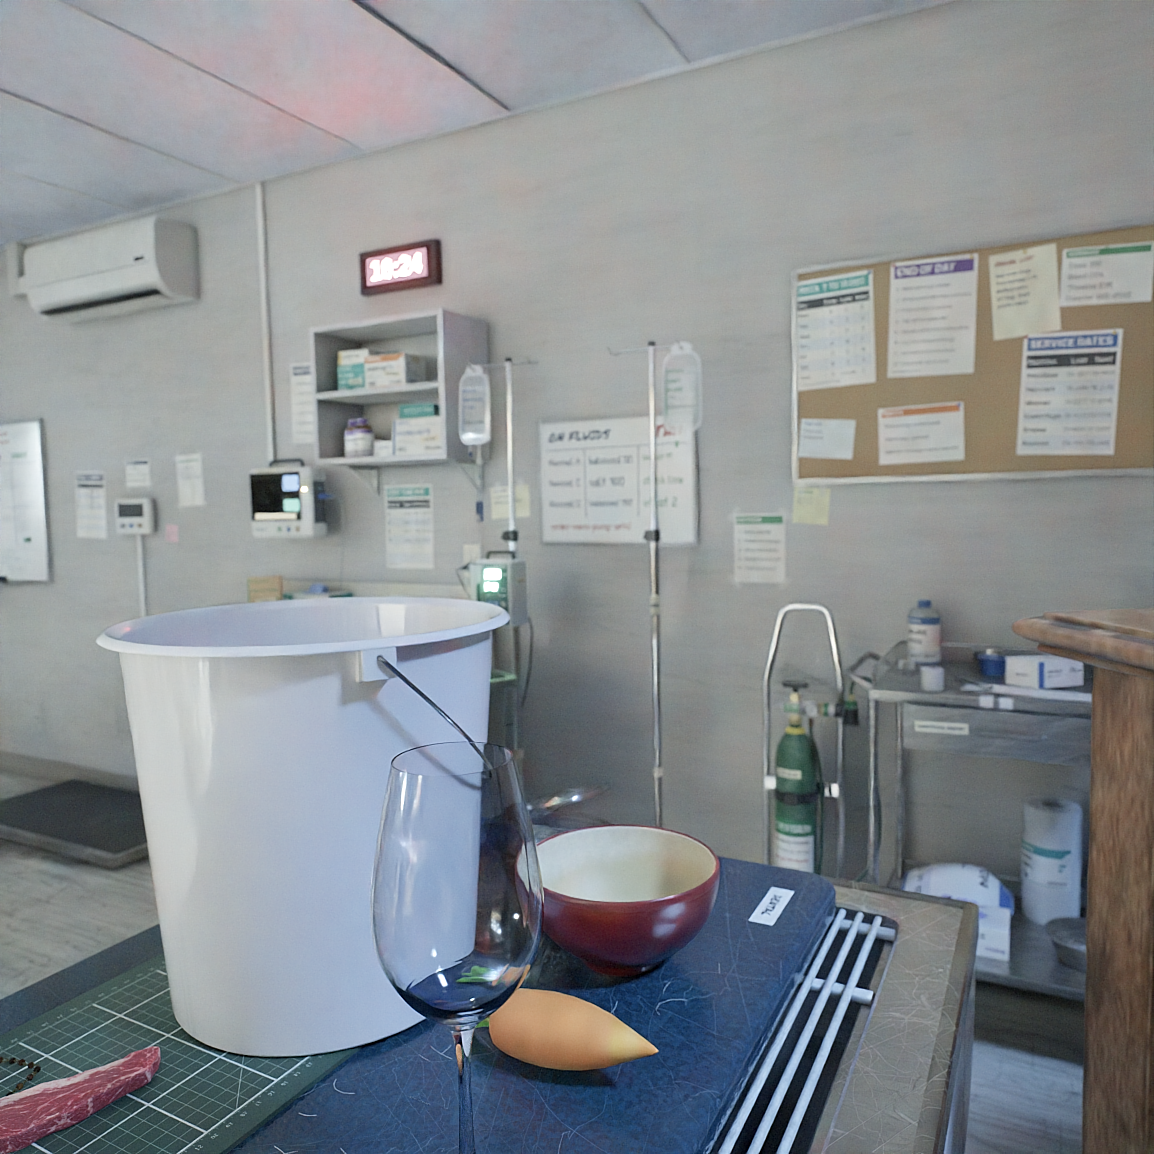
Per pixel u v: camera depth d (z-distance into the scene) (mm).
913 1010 650
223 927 546
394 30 2339
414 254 3040
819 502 2498
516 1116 503
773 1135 709
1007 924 2003
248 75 2577
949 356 2302
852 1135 524
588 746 2908
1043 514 2240
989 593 2312
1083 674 2073
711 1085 527
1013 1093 1921
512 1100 517
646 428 2718
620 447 2764
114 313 3795
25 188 3431
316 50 2444
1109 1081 780
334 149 3131
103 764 4128
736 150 2534
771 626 2591
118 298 3564
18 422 4203
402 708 550
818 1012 654
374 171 3139
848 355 2420
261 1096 520
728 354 2589
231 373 3546
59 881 3133
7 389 4258
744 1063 560
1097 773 784
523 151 2855
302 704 522
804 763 2291
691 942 697
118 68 2536
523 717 3018
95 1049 569
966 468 2304
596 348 2786
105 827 3503
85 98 2709
